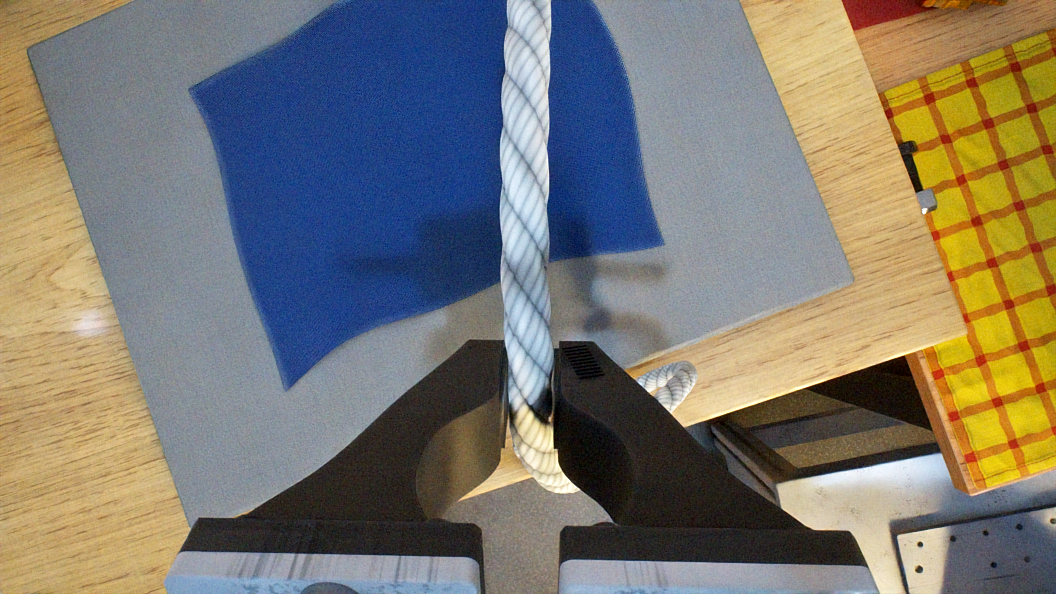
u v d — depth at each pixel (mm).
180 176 455
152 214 456
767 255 418
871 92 426
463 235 435
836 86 428
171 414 450
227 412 447
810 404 1252
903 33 532
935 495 781
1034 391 513
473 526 102
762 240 418
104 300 470
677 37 427
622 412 140
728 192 421
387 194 441
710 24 425
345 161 444
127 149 459
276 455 443
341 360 441
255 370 446
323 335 440
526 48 153
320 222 444
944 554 768
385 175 441
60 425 470
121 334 468
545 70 154
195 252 452
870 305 422
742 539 100
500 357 158
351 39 445
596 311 426
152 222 456
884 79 532
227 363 448
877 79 533
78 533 467
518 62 151
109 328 469
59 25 480
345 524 102
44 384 472
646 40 429
